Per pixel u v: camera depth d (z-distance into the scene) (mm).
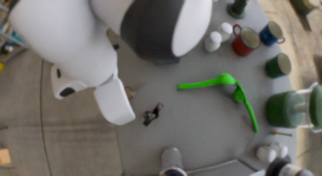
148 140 429
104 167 1121
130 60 479
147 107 447
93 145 1164
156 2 78
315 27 1168
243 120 413
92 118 1208
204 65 455
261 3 1292
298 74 1099
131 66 475
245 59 447
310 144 926
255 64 441
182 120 431
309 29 1176
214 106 430
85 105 1235
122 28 106
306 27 1184
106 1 103
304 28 1185
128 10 91
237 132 408
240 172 380
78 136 1189
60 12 87
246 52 408
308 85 1060
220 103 430
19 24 68
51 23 86
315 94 191
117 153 1137
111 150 1145
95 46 155
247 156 388
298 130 993
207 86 443
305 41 1153
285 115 303
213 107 430
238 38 399
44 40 93
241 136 404
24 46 1372
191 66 458
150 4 79
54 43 103
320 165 808
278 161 361
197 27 103
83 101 1243
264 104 413
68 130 1207
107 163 1126
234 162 390
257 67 438
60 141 1194
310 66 1094
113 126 1181
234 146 401
